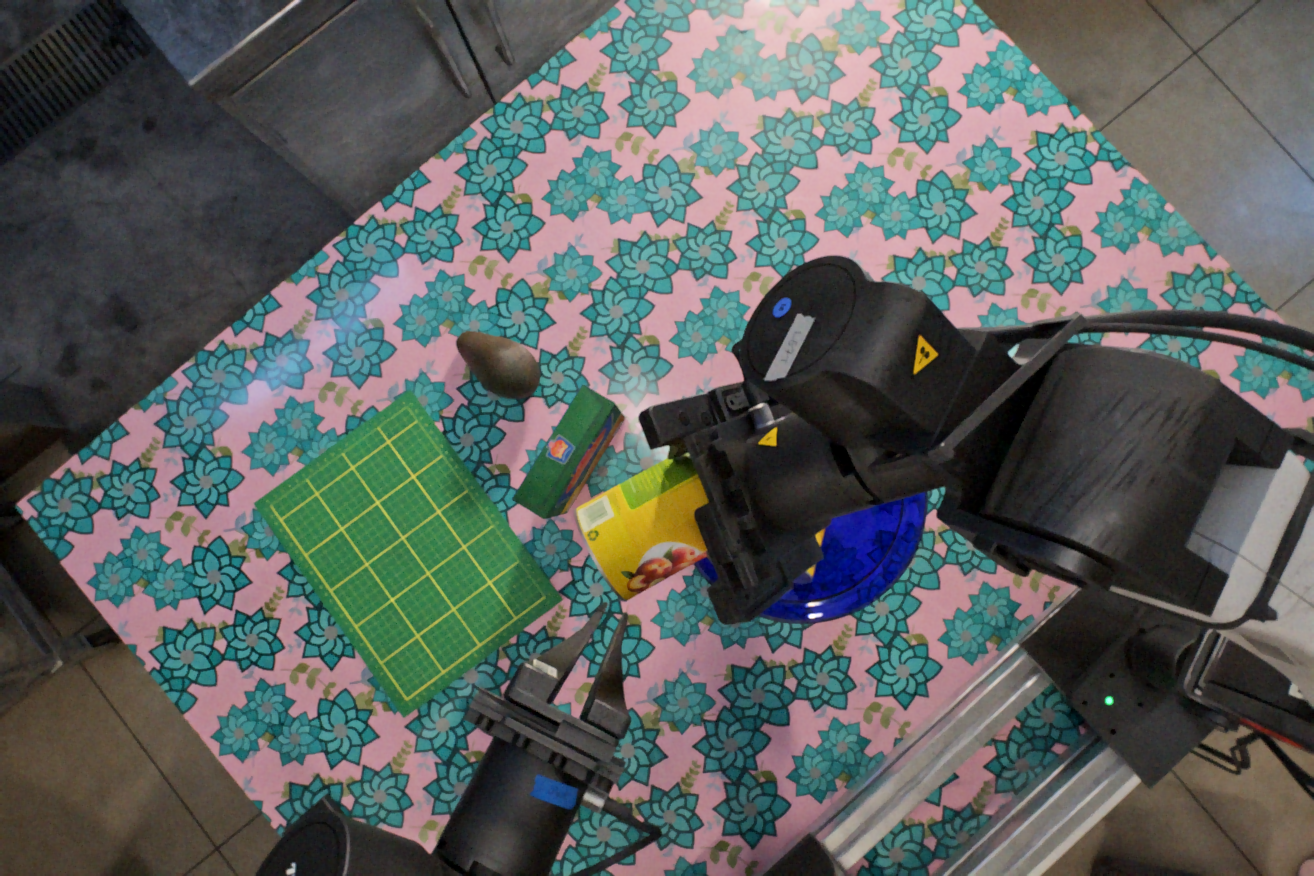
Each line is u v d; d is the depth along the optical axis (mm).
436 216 749
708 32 762
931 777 663
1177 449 197
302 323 742
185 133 1568
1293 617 218
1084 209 743
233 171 1560
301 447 732
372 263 746
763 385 233
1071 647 665
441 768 707
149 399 737
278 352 740
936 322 210
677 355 736
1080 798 667
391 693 711
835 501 296
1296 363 262
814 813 700
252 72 721
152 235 1551
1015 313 736
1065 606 668
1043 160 748
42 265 1548
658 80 758
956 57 757
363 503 725
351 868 240
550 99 758
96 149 1567
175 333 1534
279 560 724
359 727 711
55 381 1529
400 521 723
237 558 724
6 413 1394
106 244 1550
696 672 712
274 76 745
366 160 951
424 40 844
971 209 745
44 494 731
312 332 741
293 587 722
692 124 754
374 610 717
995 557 228
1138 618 666
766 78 757
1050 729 704
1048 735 704
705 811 701
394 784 706
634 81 758
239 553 725
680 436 330
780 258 743
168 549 726
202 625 720
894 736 705
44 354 1533
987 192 746
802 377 220
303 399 736
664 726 708
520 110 757
